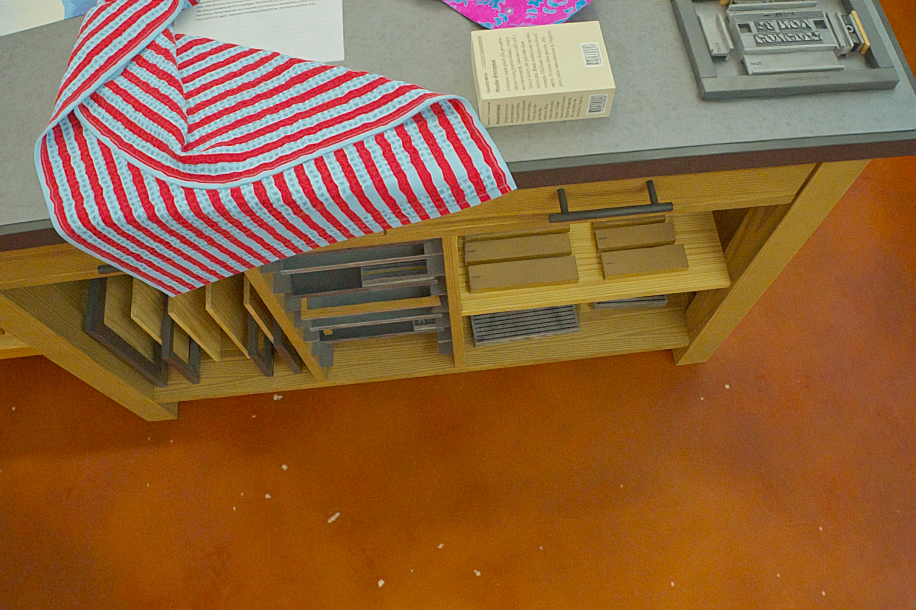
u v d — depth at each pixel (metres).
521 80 0.776
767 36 0.826
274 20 0.885
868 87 0.818
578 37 0.796
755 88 0.808
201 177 0.794
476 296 1.265
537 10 0.847
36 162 0.805
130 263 0.865
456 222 0.962
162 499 1.566
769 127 0.806
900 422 1.576
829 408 1.595
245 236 0.842
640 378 1.636
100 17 0.857
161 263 0.876
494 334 1.517
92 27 0.851
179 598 1.487
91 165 0.812
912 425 1.573
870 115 0.810
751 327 1.672
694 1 0.876
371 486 1.566
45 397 1.659
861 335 1.656
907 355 1.634
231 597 1.486
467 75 0.842
